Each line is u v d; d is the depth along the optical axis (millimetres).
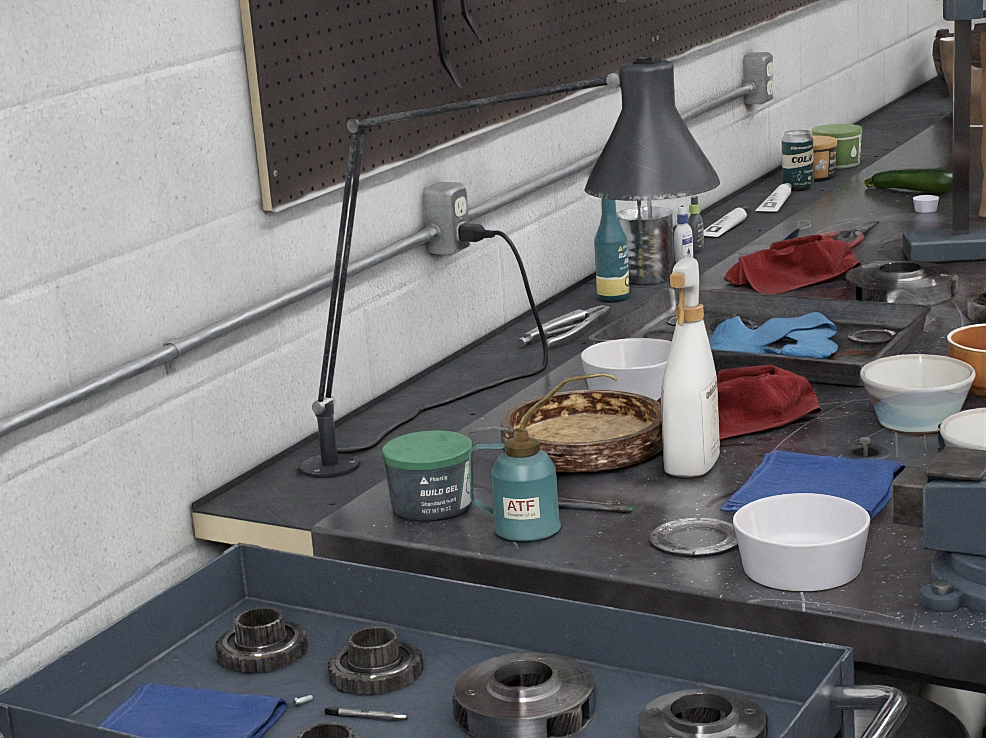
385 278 2662
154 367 2222
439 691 1913
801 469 2265
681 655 1887
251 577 2160
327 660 2001
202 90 2253
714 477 2278
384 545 2164
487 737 1798
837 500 2028
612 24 3195
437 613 2034
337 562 2085
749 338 2799
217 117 2284
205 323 2302
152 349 2216
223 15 2276
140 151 2163
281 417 2465
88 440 2132
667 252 3183
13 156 1981
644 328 2903
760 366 2503
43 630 2093
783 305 2903
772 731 1784
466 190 2754
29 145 2001
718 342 2753
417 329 2753
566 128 3122
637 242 3165
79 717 1915
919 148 4135
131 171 2152
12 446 2021
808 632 1911
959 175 3165
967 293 2983
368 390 2649
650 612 2003
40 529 2073
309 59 2411
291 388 2479
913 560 1998
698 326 2269
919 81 4910
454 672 1952
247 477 2398
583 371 2730
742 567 2012
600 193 2012
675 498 2220
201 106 2254
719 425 2439
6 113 1968
